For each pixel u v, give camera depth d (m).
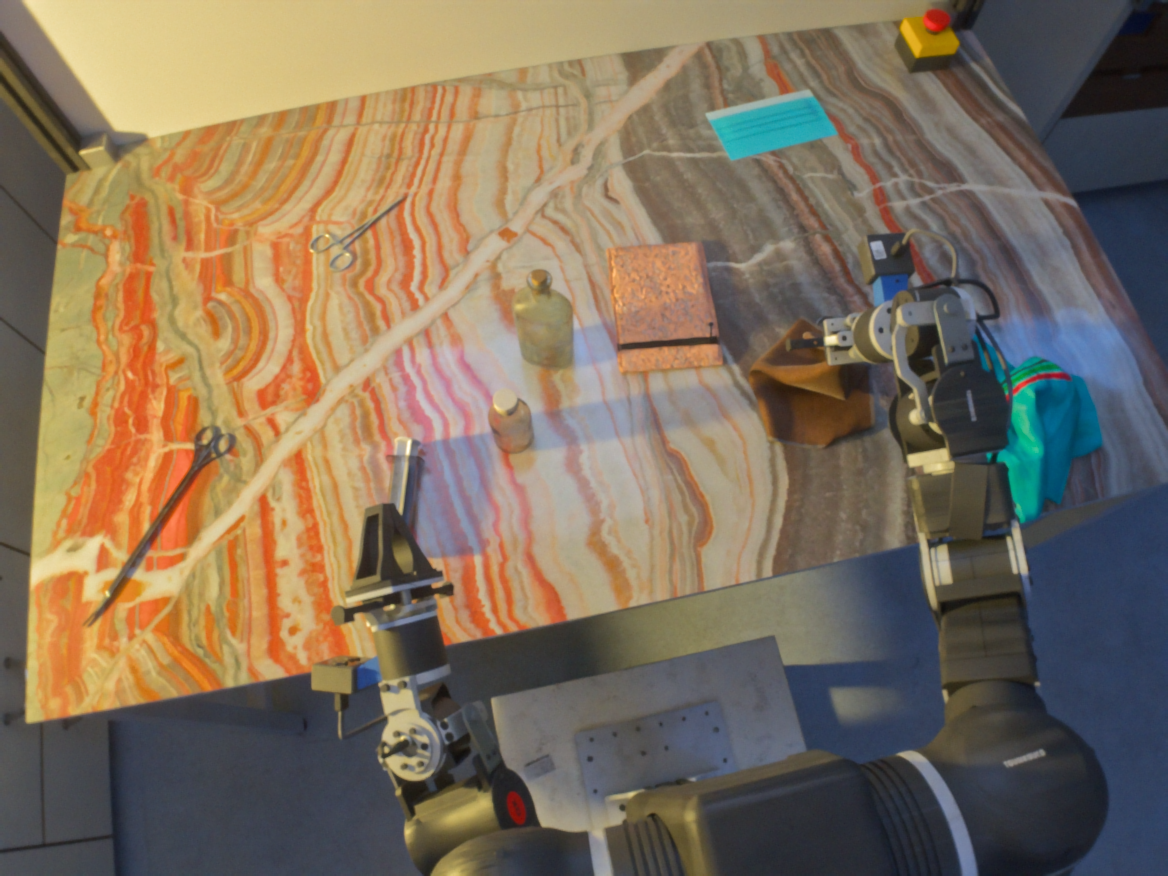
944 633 0.549
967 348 0.596
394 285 1.012
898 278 0.692
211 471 0.915
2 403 1.369
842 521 0.886
